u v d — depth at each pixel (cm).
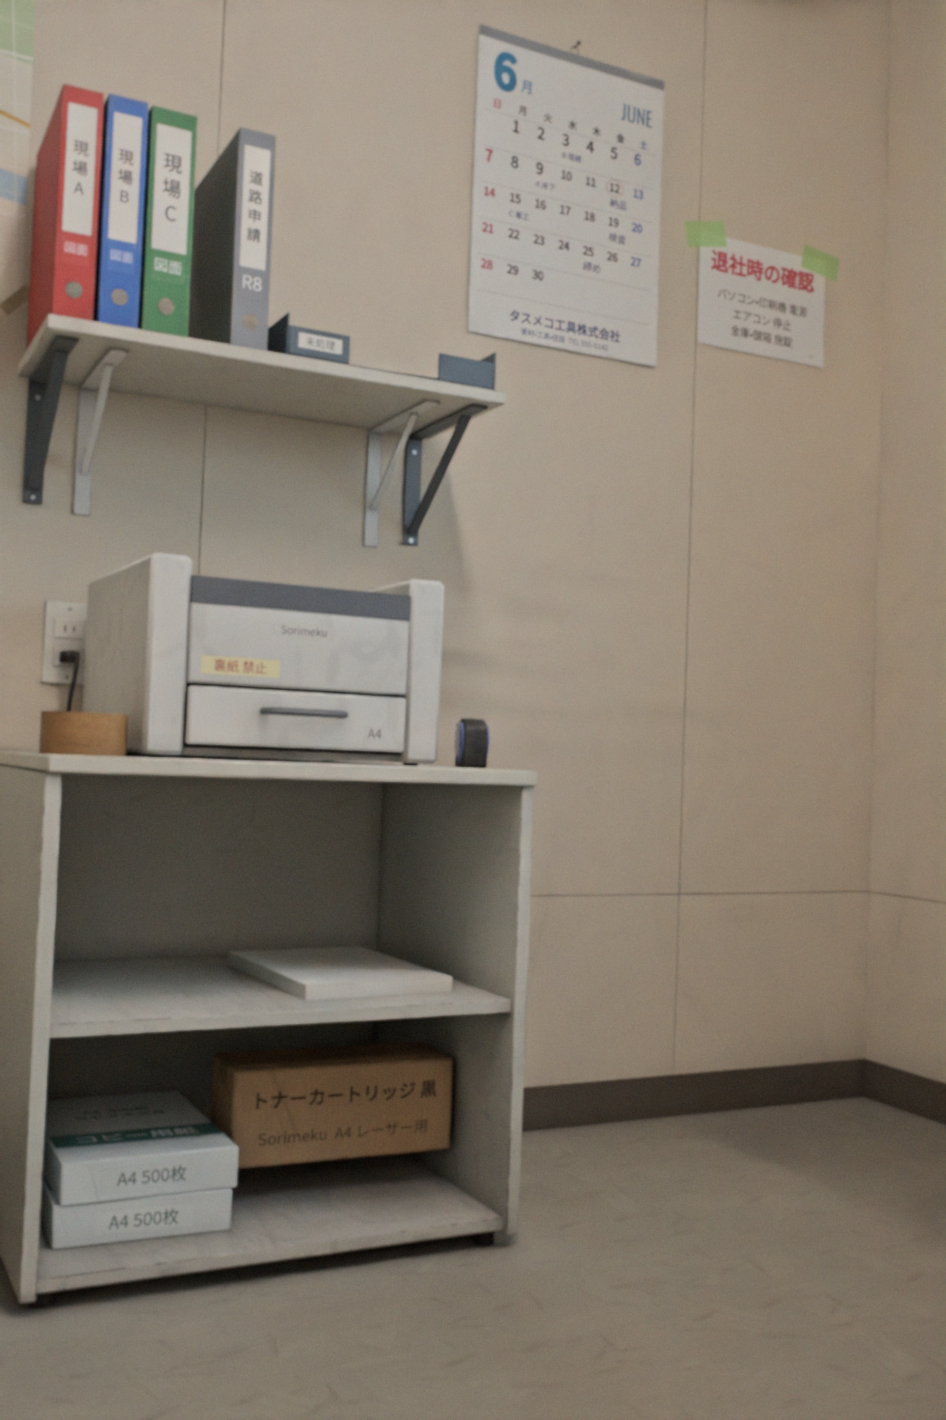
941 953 249.7
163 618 162.3
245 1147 176.8
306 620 170.7
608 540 242.1
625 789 242.7
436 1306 156.8
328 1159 181.5
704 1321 155.4
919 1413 134.9
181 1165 165.8
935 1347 150.6
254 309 186.9
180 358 185.1
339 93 220.9
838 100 268.1
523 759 233.6
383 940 216.4
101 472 202.6
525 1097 232.2
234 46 213.1
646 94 247.2
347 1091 182.7
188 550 208.2
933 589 256.1
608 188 243.2
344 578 219.6
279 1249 162.8
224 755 167.6
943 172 259.3
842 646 265.7
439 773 171.3
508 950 178.8
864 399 269.5
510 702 232.7
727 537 253.9
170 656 162.7
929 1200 202.6
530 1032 233.1
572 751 237.9
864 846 267.2
